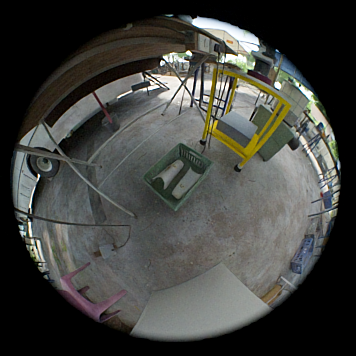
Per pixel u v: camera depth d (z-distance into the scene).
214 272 0.394
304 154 0.772
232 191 0.681
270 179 0.680
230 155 0.816
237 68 0.374
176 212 0.656
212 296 0.194
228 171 0.752
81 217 0.655
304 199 0.480
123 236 0.595
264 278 0.273
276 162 0.750
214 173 0.754
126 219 0.651
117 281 0.402
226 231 0.567
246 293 0.108
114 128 1.073
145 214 0.662
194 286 0.337
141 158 0.868
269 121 0.441
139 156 0.880
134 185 0.762
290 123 0.309
